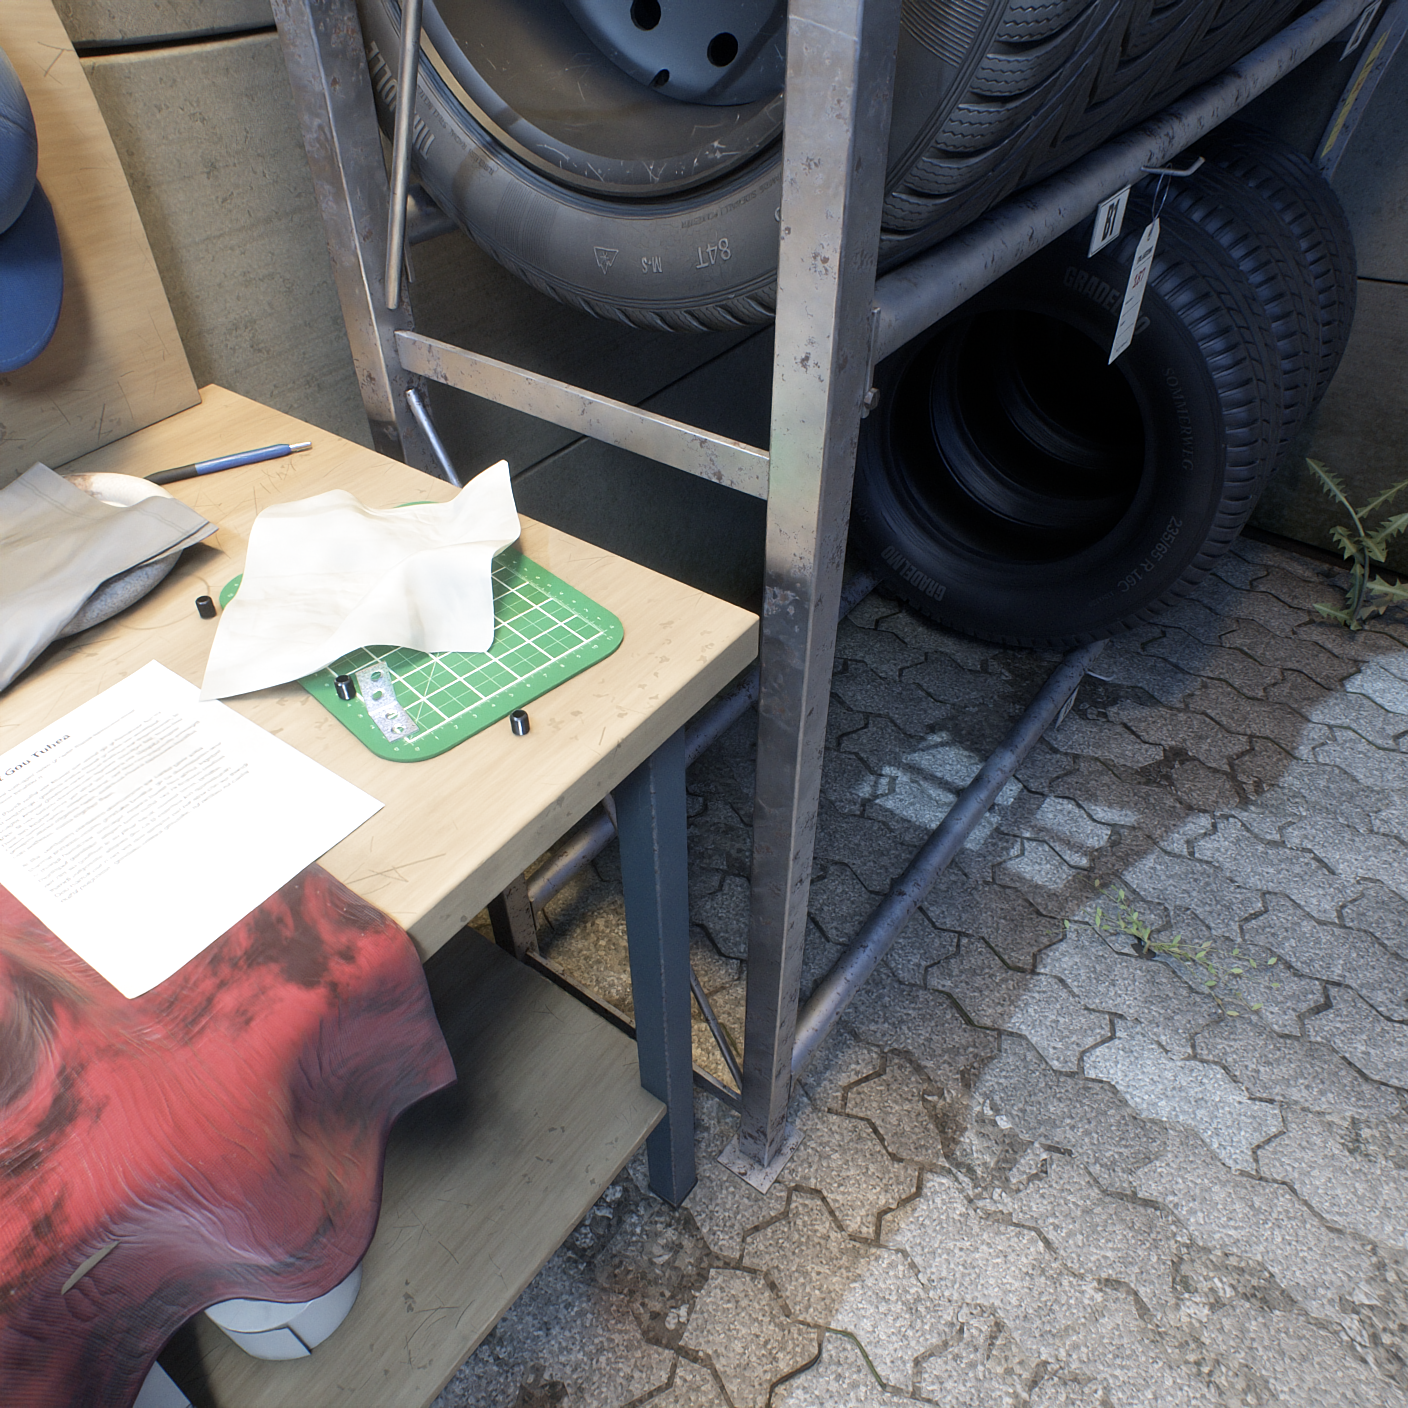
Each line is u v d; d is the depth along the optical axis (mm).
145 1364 465
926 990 1410
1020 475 2071
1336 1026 1349
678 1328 1104
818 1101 1295
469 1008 1116
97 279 780
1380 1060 1312
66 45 712
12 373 758
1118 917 1449
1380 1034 1339
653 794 719
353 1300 893
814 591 653
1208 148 1599
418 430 856
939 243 658
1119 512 1676
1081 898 1519
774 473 618
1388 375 1917
